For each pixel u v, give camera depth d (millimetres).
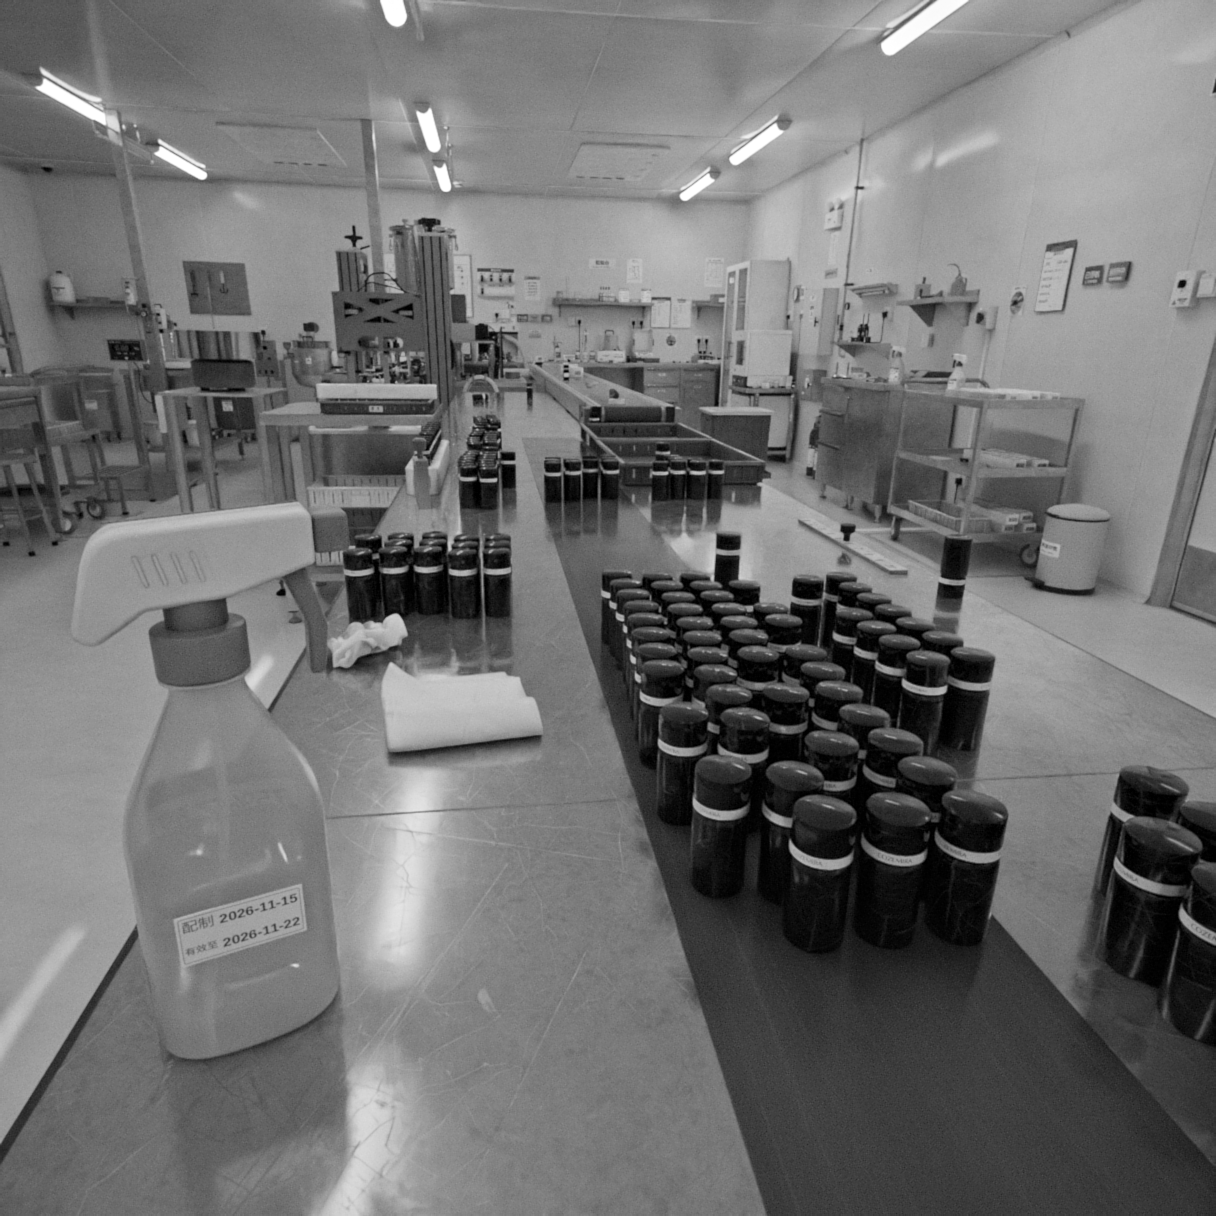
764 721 481
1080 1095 330
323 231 8593
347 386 3184
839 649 680
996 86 4682
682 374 8913
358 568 845
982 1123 317
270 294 8714
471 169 7463
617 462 1503
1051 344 4259
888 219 5929
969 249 4953
